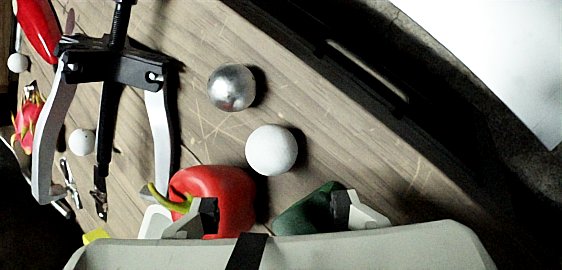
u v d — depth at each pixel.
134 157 0.406
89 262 0.125
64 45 0.261
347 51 0.333
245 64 0.284
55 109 0.266
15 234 0.562
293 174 0.284
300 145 0.274
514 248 0.201
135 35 0.354
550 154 0.791
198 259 0.133
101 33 0.392
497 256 0.208
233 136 0.309
